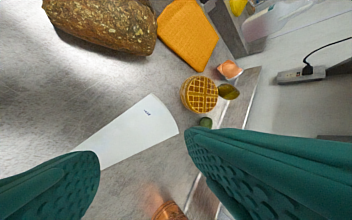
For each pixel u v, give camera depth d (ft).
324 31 1.590
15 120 0.480
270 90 1.564
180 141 1.140
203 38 1.245
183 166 1.187
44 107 0.532
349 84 1.084
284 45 1.901
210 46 1.337
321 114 1.080
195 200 1.235
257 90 1.697
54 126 0.556
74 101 0.601
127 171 0.803
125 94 0.769
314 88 1.246
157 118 0.917
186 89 1.008
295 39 1.831
